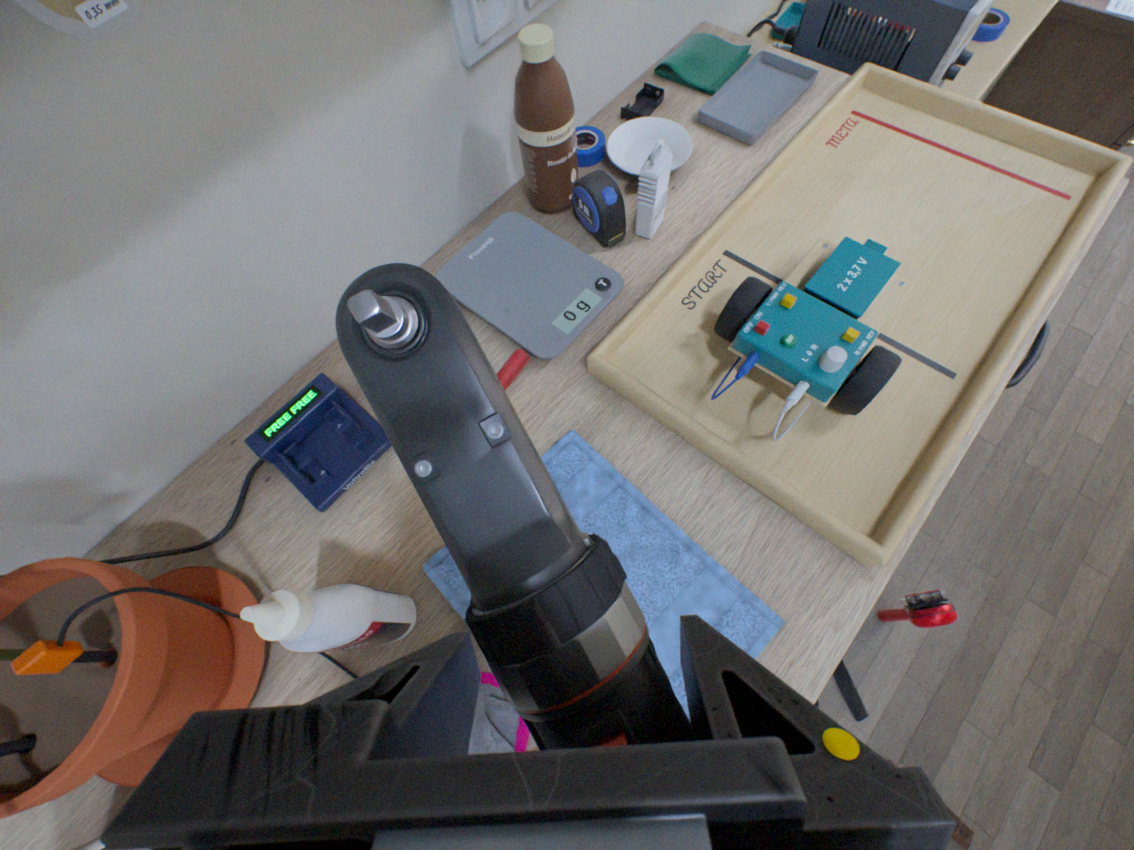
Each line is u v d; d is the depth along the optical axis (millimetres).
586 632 96
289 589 446
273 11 344
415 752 80
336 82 402
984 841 1023
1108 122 1004
